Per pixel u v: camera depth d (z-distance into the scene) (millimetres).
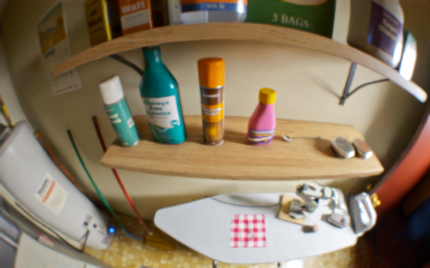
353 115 448
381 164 616
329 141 410
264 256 532
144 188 944
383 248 773
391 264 520
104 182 1001
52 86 450
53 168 700
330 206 526
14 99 453
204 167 360
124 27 216
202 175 351
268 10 206
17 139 369
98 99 507
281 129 458
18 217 313
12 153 324
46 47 313
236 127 469
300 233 588
